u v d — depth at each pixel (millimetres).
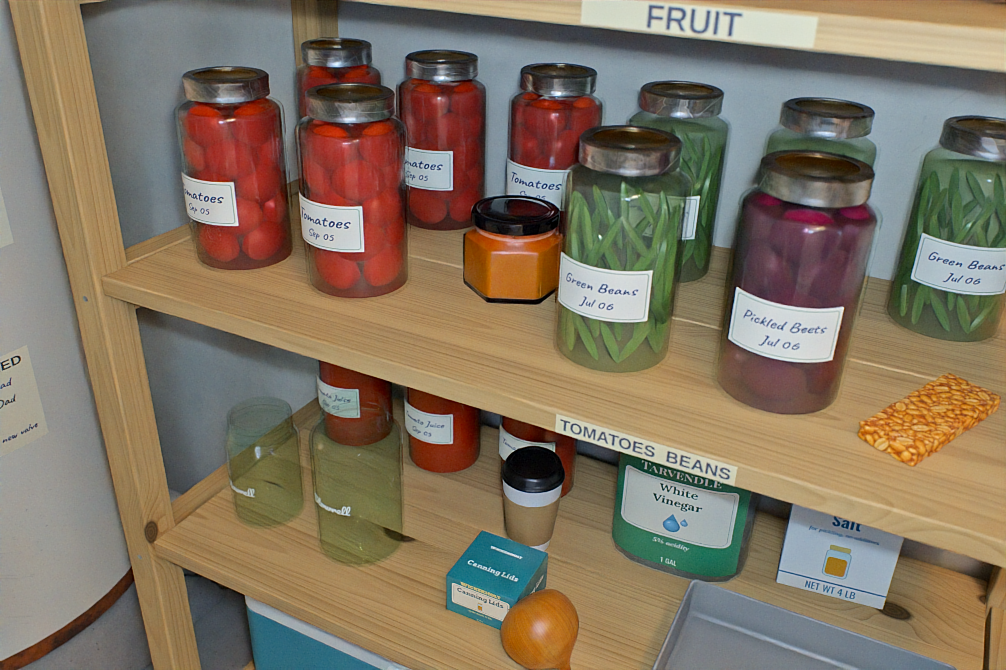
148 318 1432
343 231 744
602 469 1094
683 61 882
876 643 801
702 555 901
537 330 742
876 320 779
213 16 1127
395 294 796
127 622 1325
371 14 1022
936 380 659
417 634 850
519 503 911
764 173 588
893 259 867
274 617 986
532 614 785
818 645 830
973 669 833
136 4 1177
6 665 1122
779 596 910
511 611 805
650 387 665
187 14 1144
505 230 753
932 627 878
